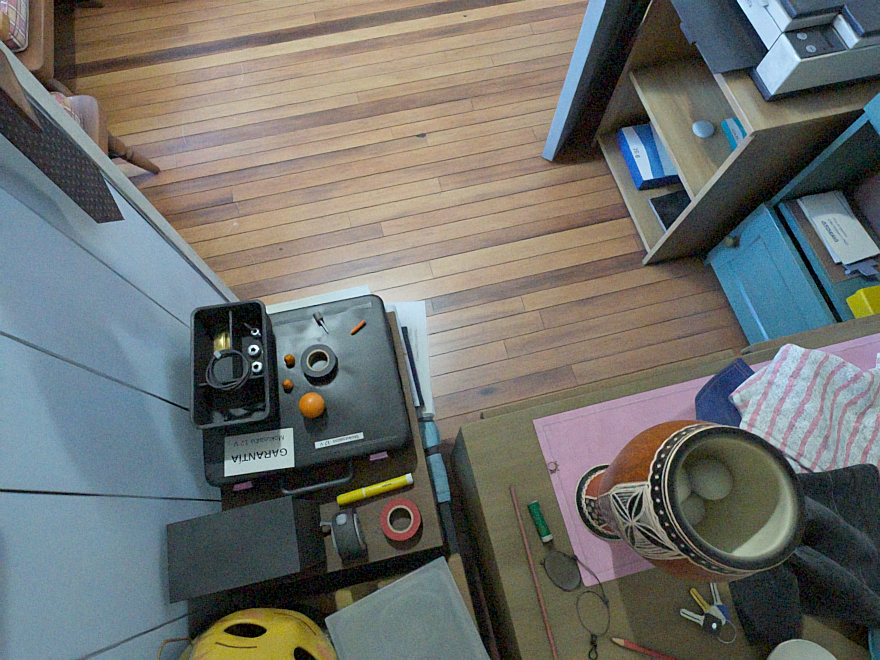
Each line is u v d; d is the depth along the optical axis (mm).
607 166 1730
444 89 1847
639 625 604
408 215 1661
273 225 1648
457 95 1837
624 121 1659
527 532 640
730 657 593
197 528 631
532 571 620
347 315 842
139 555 585
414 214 1663
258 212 1665
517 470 666
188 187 1698
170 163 1731
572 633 601
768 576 609
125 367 648
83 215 634
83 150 666
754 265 1360
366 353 819
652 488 400
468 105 1821
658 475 398
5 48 556
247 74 1870
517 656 631
